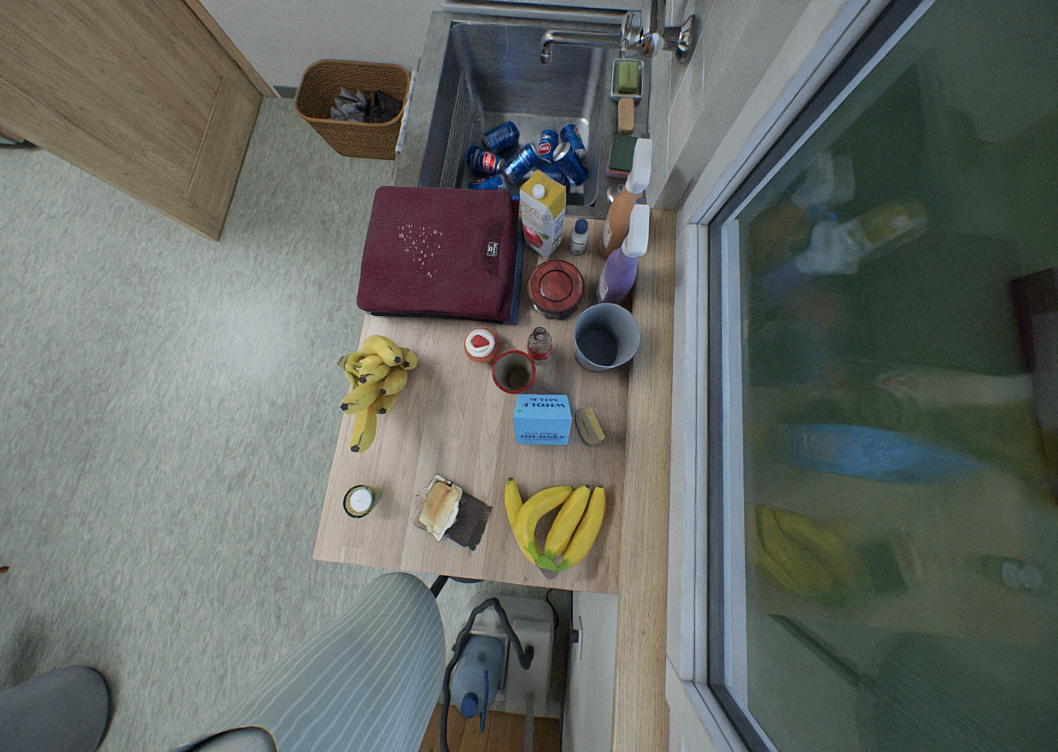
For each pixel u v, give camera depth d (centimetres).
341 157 188.5
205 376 163.5
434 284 66.4
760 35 39.8
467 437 69.1
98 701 130.9
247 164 188.1
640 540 58.3
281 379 162.9
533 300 69.7
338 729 39.5
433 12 92.4
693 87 54.5
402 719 48.5
